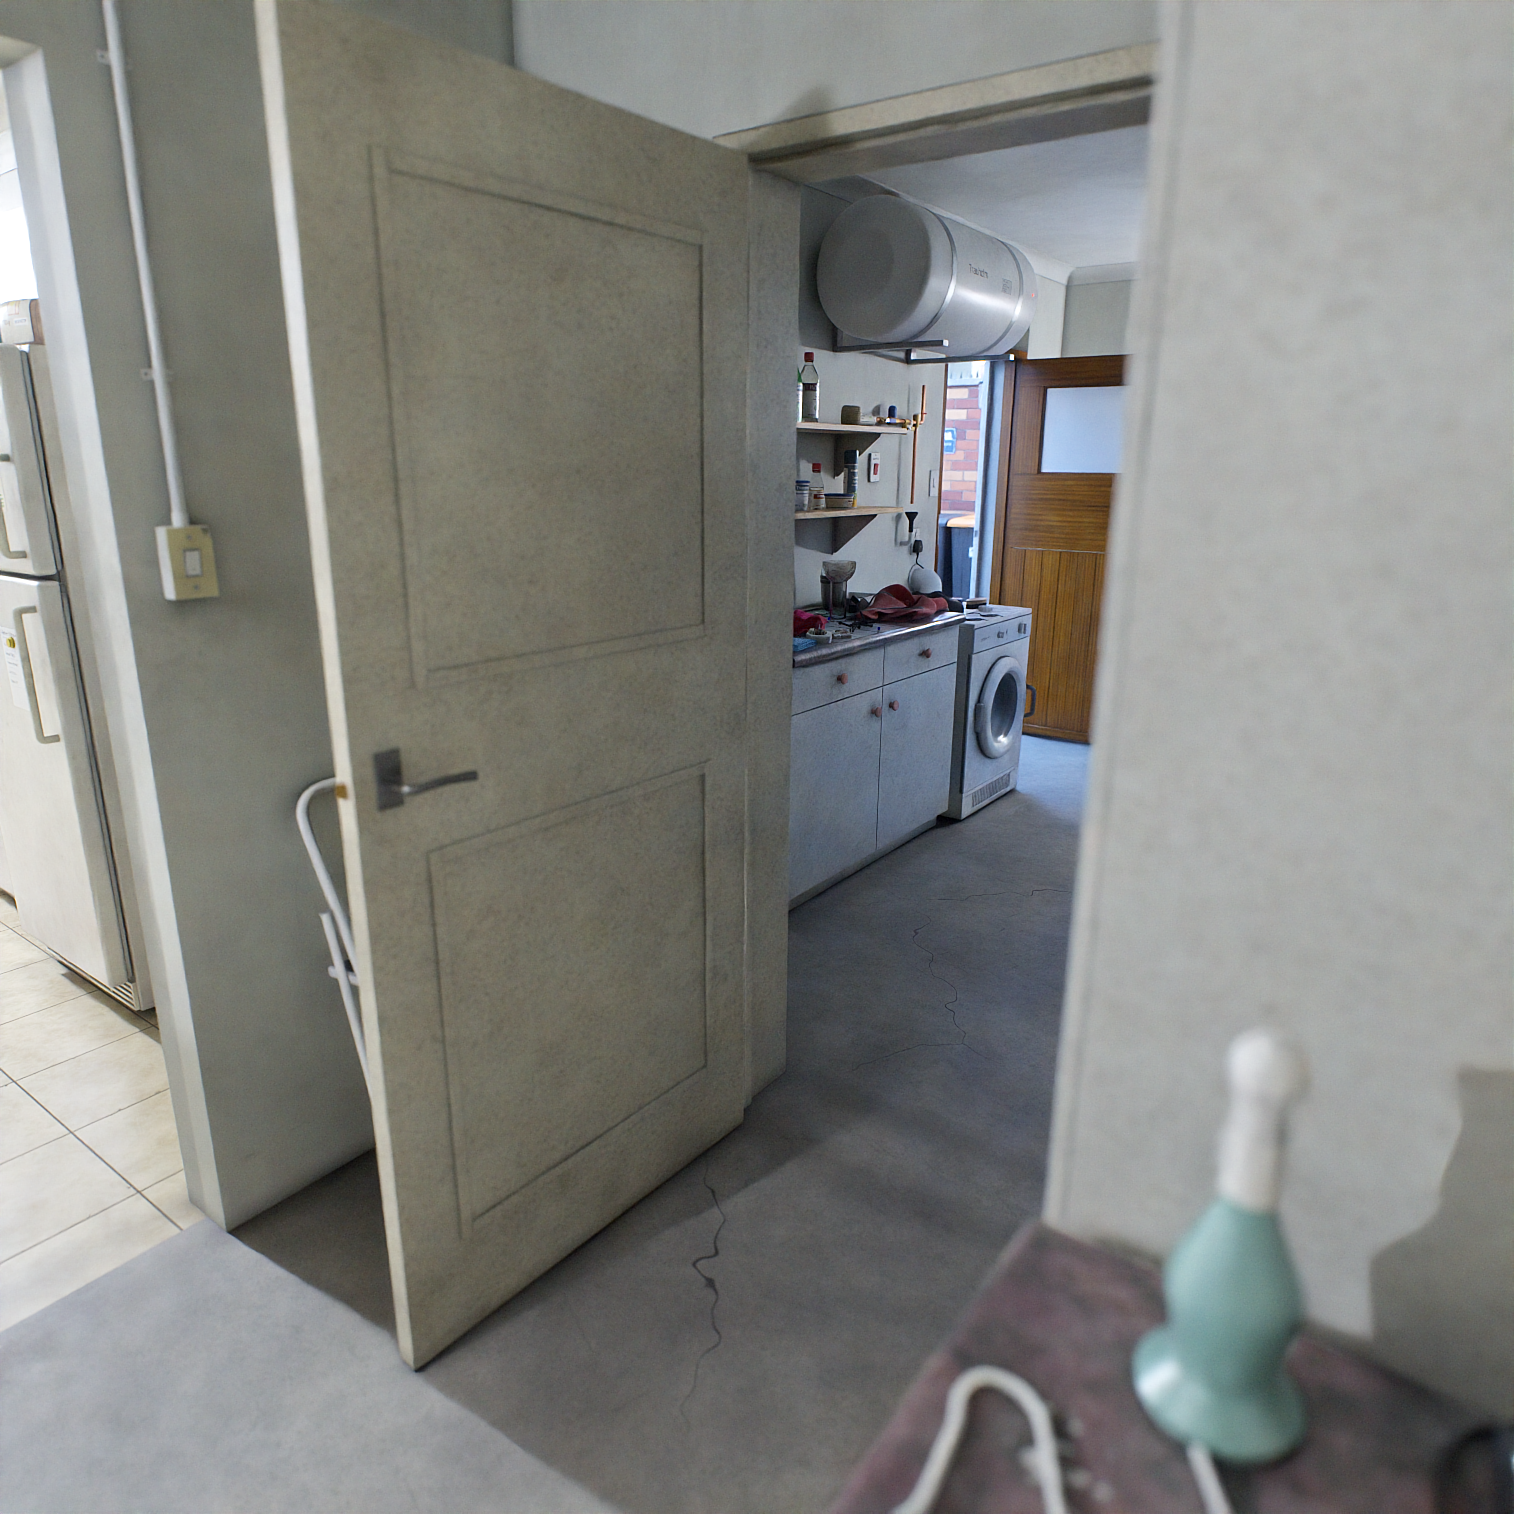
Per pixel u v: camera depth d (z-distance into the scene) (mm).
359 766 1439
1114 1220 852
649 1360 1750
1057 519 5451
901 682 3784
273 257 1790
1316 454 649
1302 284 634
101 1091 2480
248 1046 2003
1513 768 623
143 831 1848
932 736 4071
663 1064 2100
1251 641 695
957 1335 726
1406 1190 712
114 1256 1965
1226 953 750
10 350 2311
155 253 1640
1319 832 696
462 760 1575
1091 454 5816
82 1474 1539
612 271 1637
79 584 2504
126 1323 1812
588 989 1886
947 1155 2277
